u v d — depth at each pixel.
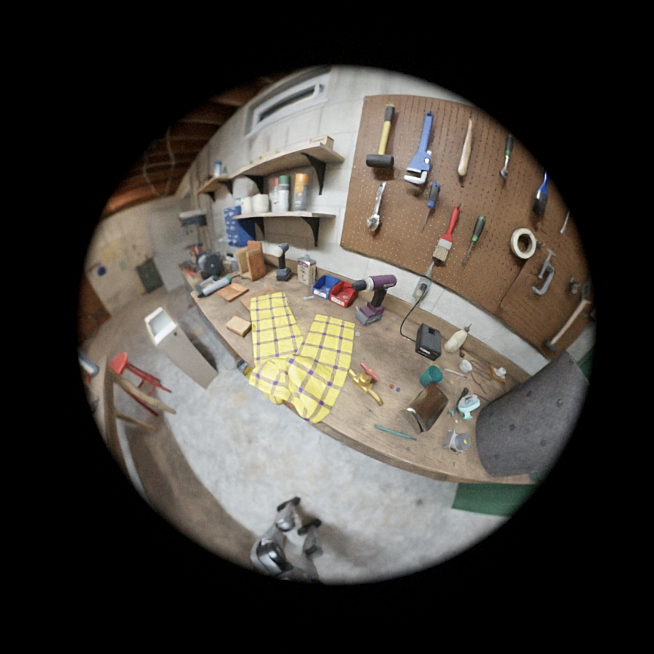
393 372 0.468
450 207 0.343
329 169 0.456
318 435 0.942
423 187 0.337
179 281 2.153
